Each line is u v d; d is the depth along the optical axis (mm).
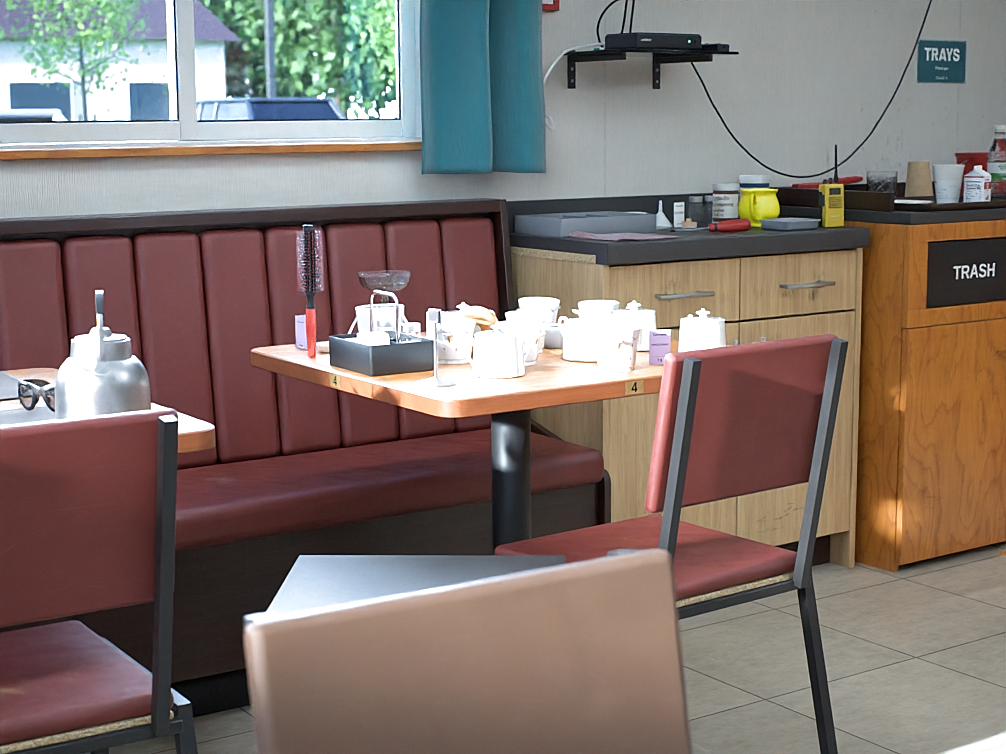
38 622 3065
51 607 2028
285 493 3313
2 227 3329
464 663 1251
